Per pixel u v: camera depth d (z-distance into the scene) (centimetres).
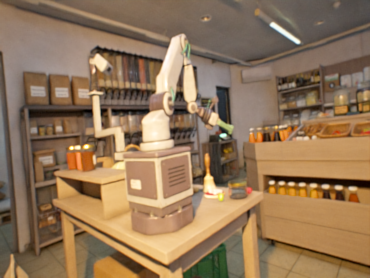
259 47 534.2
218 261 175.4
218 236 82.5
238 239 242.5
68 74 306.4
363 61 482.2
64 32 321.4
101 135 105.0
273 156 219.7
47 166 278.9
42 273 221.4
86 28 344.9
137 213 75.4
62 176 123.8
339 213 175.6
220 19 375.6
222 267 176.8
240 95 640.3
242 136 642.1
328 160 187.2
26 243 277.5
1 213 396.5
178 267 65.4
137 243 68.5
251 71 614.1
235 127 644.6
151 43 437.3
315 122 251.0
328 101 510.0
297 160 204.9
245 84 637.4
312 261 189.9
